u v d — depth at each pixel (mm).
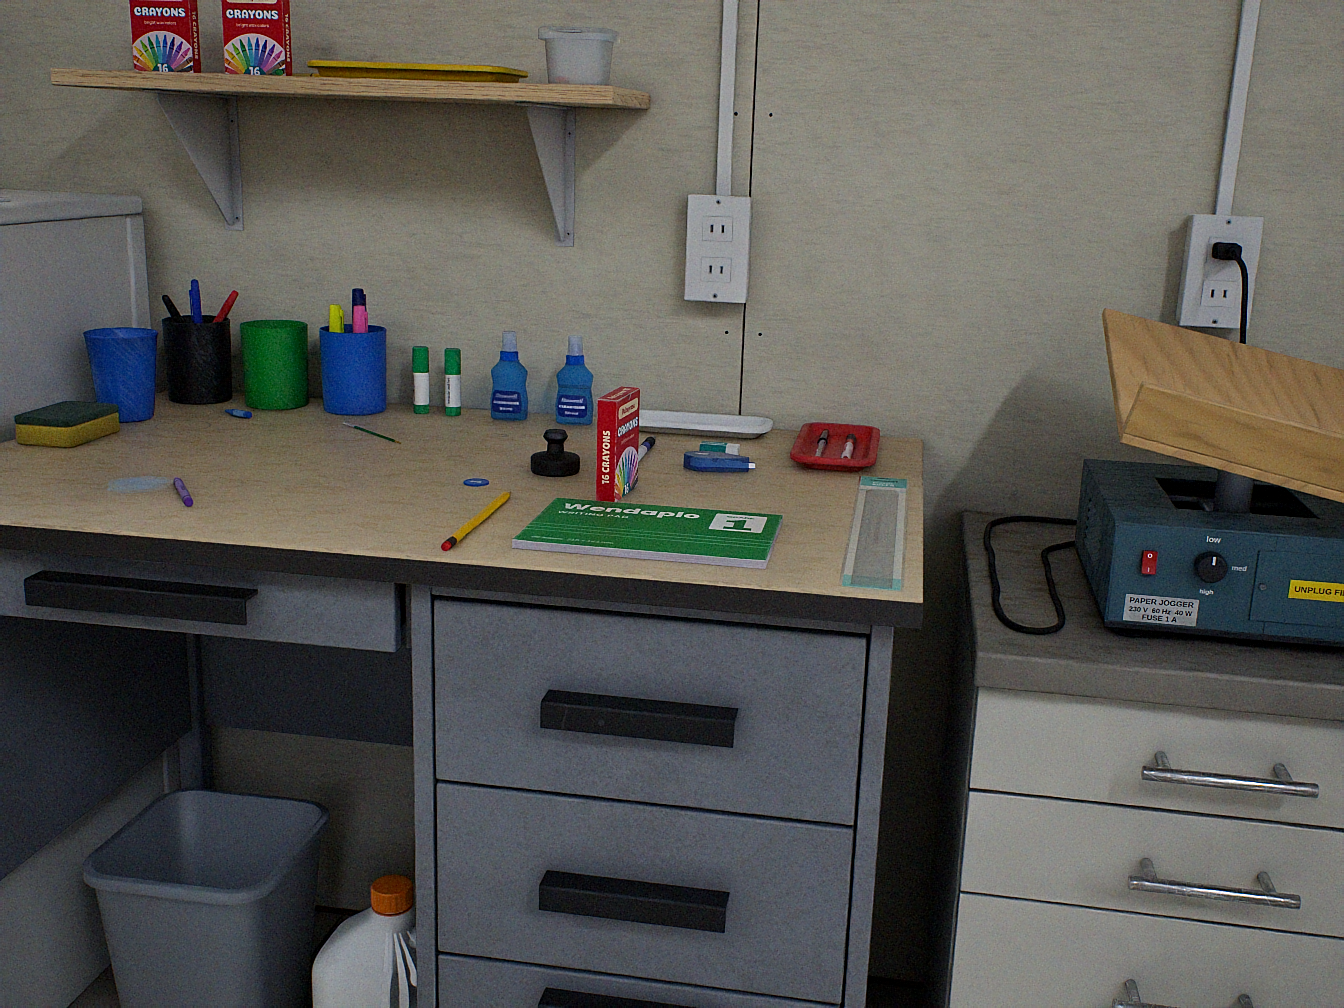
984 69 1515
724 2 1532
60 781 1526
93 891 1708
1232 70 1473
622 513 1221
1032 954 1243
